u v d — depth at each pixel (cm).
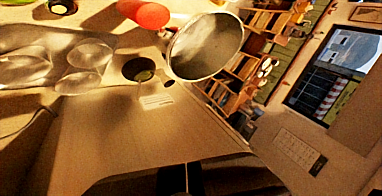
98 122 26.1
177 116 34.4
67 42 28.9
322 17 223.2
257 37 255.1
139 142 24.7
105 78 37.5
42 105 30.9
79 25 29.1
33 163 31.4
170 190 6.4
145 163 21.7
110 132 24.9
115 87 38.1
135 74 33.5
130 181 5.1
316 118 208.5
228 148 29.6
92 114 27.4
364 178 157.9
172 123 31.6
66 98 29.4
